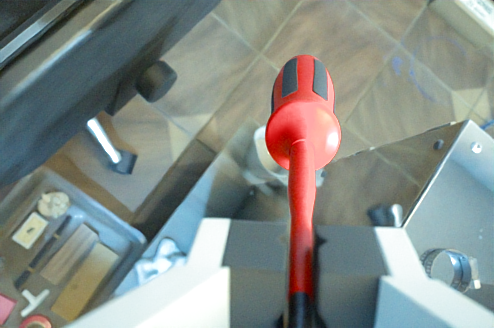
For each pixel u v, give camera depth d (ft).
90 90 1.428
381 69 4.501
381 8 4.568
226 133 4.053
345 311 0.228
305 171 0.378
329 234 0.255
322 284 0.224
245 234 0.252
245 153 3.033
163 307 0.191
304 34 4.341
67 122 1.600
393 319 0.215
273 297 0.228
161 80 1.791
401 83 4.527
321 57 4.356
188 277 0.213
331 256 0.235
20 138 1.198
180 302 0.196
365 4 4.531
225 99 4.094
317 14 4.397
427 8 4.697
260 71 4.195
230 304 0.231
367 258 0.233
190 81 4.029
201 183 2.941
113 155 3.486
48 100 1.088
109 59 1.257
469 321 0.188
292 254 0.273
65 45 0.895
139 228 3.788
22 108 0.961
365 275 0.220
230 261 0.228
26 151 1.435
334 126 0.484
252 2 4.252
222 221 0.265
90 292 3.123
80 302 3.102
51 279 3.058
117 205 3.768
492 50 4.825
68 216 3.155
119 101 2.184
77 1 0.880
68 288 3.094
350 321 0.230
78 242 3.122
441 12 4.647
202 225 0.260
